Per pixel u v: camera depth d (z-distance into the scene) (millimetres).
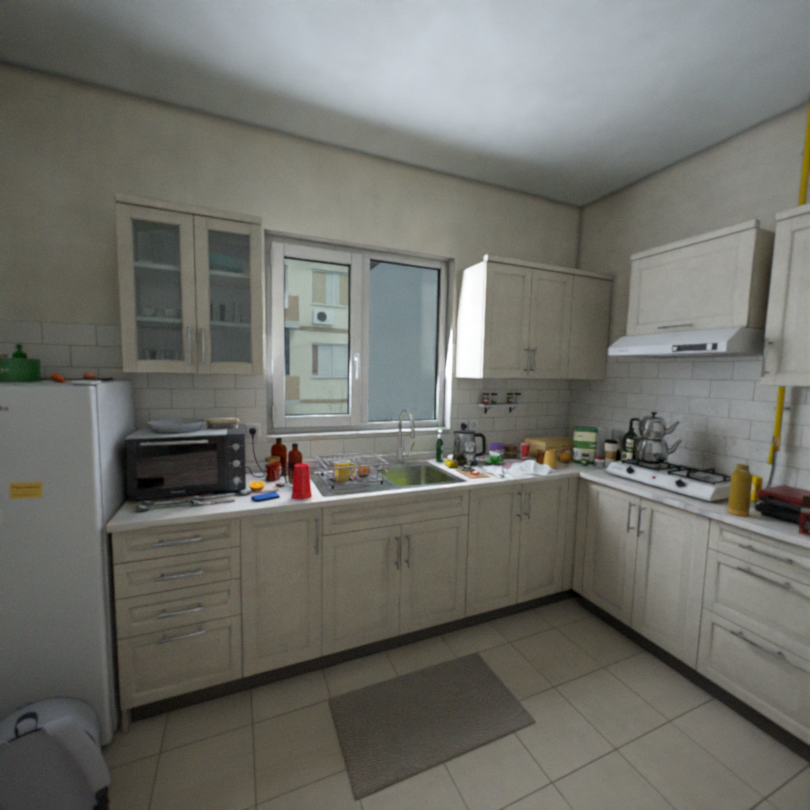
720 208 2134
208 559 1626
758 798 1385
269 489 1905
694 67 1615
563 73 1661
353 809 1324
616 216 2714
